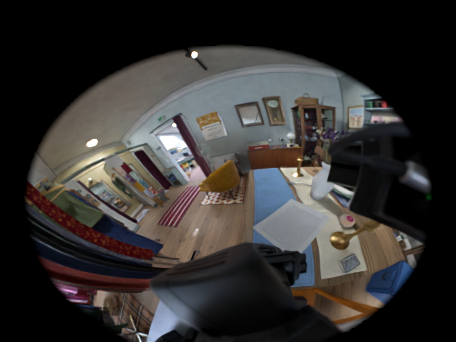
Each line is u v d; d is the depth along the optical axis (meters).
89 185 1.008
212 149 1.912
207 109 1.033
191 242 1.139
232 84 0.486
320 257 0.187
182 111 1.044
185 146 4.654
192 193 2.233
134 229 1.608
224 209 1.497
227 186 1.332
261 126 1.264
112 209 1.251
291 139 1.238
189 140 1.646
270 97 0.614
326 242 0.216
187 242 1.150
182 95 0.671
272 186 0.547
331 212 0.291
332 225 0.250
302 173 0.581
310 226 0.288
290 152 1.328
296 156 1.359
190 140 1.643
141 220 1.963
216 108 1.011
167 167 2.540
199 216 1.515
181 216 1.632
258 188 0.567
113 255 0.202
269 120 1.085
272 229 0.335
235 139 1.624
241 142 1.668
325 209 0.315
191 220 1.487
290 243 0.268
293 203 0.401
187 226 1.399
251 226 0.375
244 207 1.417
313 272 0.159
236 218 1.291
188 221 1.485
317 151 0.725
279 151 1.371
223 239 1.076
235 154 1.958
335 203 0.313
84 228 0.113
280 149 1.332
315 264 0.178
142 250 0.320
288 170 0.661
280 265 0.093
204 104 0.924
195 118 1.216
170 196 2.524
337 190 0.346
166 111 0.990
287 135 1.212
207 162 2.249
